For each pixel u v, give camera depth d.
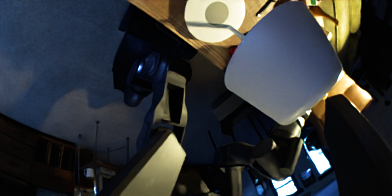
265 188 5.132
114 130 1.763
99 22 0.901
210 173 3.443
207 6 0.370
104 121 1.604
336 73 0.126
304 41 0.134
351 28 0.496
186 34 0.433
